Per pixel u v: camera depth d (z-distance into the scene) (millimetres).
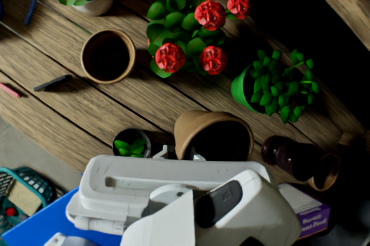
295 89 351
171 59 267
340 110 521
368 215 943
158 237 104
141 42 501
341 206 1150
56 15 462
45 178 1244
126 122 502
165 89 515
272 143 548
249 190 100
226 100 542
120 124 499
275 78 373
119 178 193
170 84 531
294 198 476
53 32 463
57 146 474
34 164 1229
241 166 218
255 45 523
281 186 559
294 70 364
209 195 117
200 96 530
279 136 558
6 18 437
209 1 243
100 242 472
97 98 488
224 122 309
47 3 455
